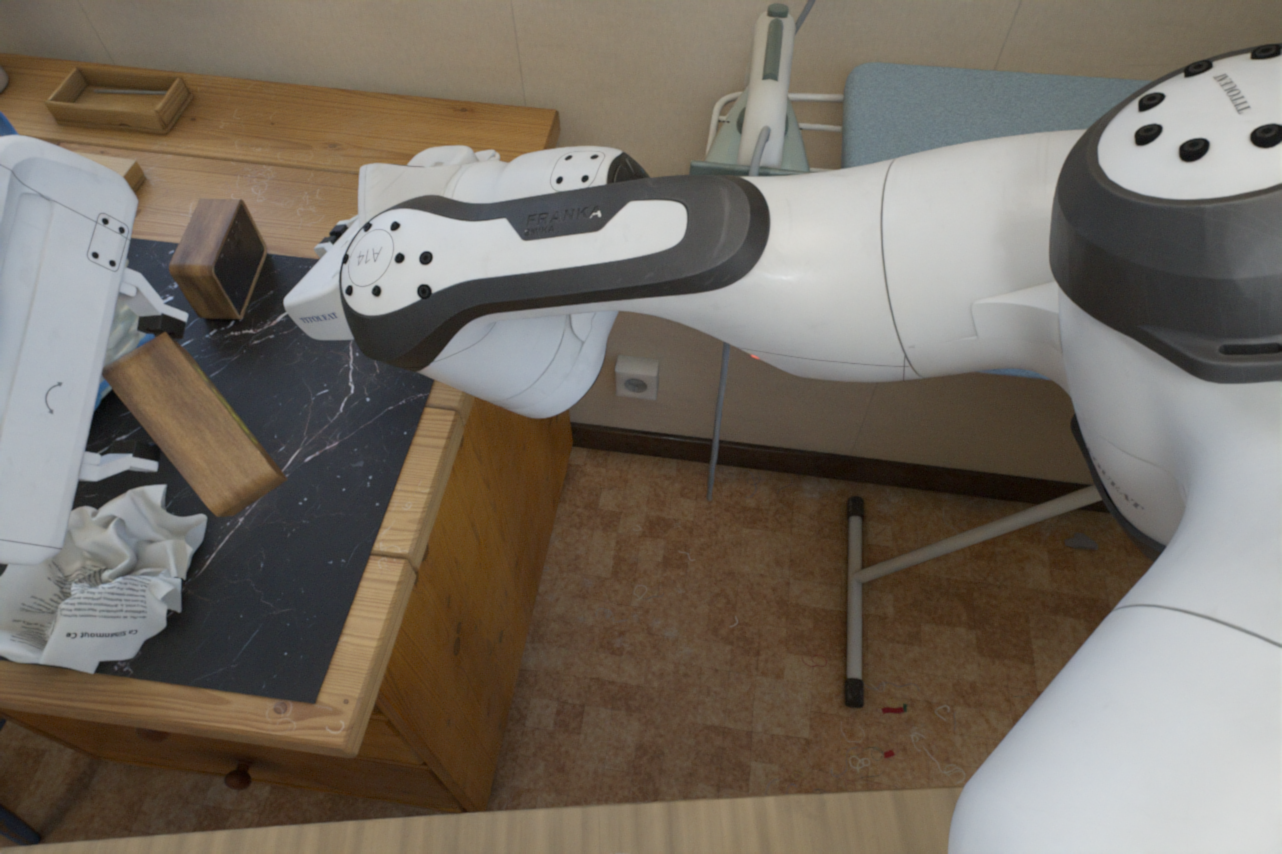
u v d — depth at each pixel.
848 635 1.425
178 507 0.717
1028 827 0.208
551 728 1.359
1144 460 0.309
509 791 1.307
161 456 0.746
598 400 1.542
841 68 0.953
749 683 1.398
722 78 0.984
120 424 0.765
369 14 0.987
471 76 1.032
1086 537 1.536
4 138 0.392
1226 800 0.190
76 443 0.424
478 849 0.567
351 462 0.741
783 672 1.408
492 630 1.137
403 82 1.054
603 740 1.348
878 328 0.397
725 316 0.413
